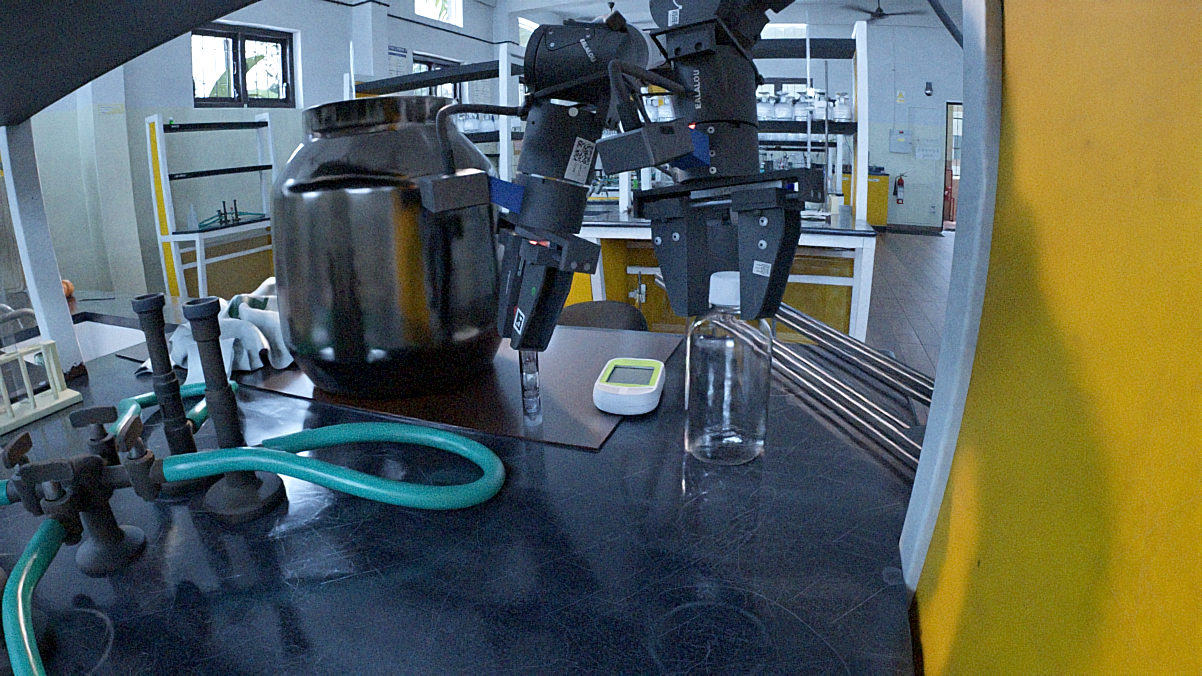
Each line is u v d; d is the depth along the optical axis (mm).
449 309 523
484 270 551
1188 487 73
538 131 412
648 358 643
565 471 418
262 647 242
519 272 466
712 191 395
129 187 3121
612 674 237
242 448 324
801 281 2262
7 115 438
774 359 607
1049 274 151
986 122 198
